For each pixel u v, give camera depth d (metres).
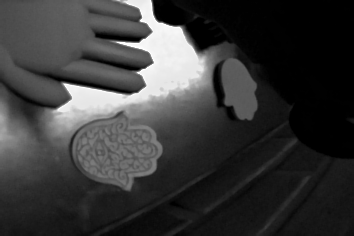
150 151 0.257
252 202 0.217
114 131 0.233
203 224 0.201
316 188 0.205
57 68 0.194
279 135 0.401
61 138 0.206
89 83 0.221
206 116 0.328
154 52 0.285
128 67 0.261
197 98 0.321
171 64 0.300
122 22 0.243
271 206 0.200
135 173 0.242
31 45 0.174
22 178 0.174
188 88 0.313
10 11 0.159
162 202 0.270
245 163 0.319
